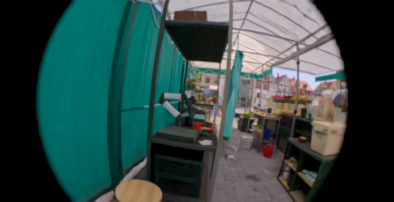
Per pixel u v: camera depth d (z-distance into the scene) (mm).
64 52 608
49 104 554
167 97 1573
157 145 1325
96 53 911
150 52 1854
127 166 1563
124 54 1261
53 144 572
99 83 998
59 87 617
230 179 1782
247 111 8854
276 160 2407
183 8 2210
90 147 922
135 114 1693
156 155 1140
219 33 1183
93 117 971
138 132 1784
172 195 1104
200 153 1686
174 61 3206
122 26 1069
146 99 1978
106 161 1114
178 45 1630
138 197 701
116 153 1161
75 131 785
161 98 1562
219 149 1019
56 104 604
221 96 10266
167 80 2898
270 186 1540
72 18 585
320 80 4081
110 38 1022
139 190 772
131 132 1653
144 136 1995
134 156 1738
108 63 1053
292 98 2948
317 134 1100
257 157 2591
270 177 1781
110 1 884
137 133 1761
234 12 2524
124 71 1340
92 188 891
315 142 1117
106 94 1080
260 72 6174
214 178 1030
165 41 2414
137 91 1678
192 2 2046
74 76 753
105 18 904
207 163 1847
